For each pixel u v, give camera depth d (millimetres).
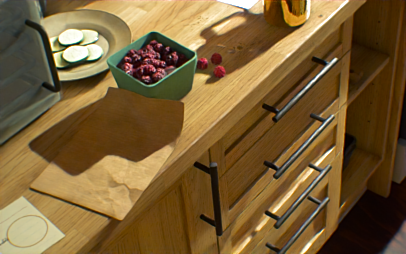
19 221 1004
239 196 1397
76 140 1112
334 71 1511
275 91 1351
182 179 1190
